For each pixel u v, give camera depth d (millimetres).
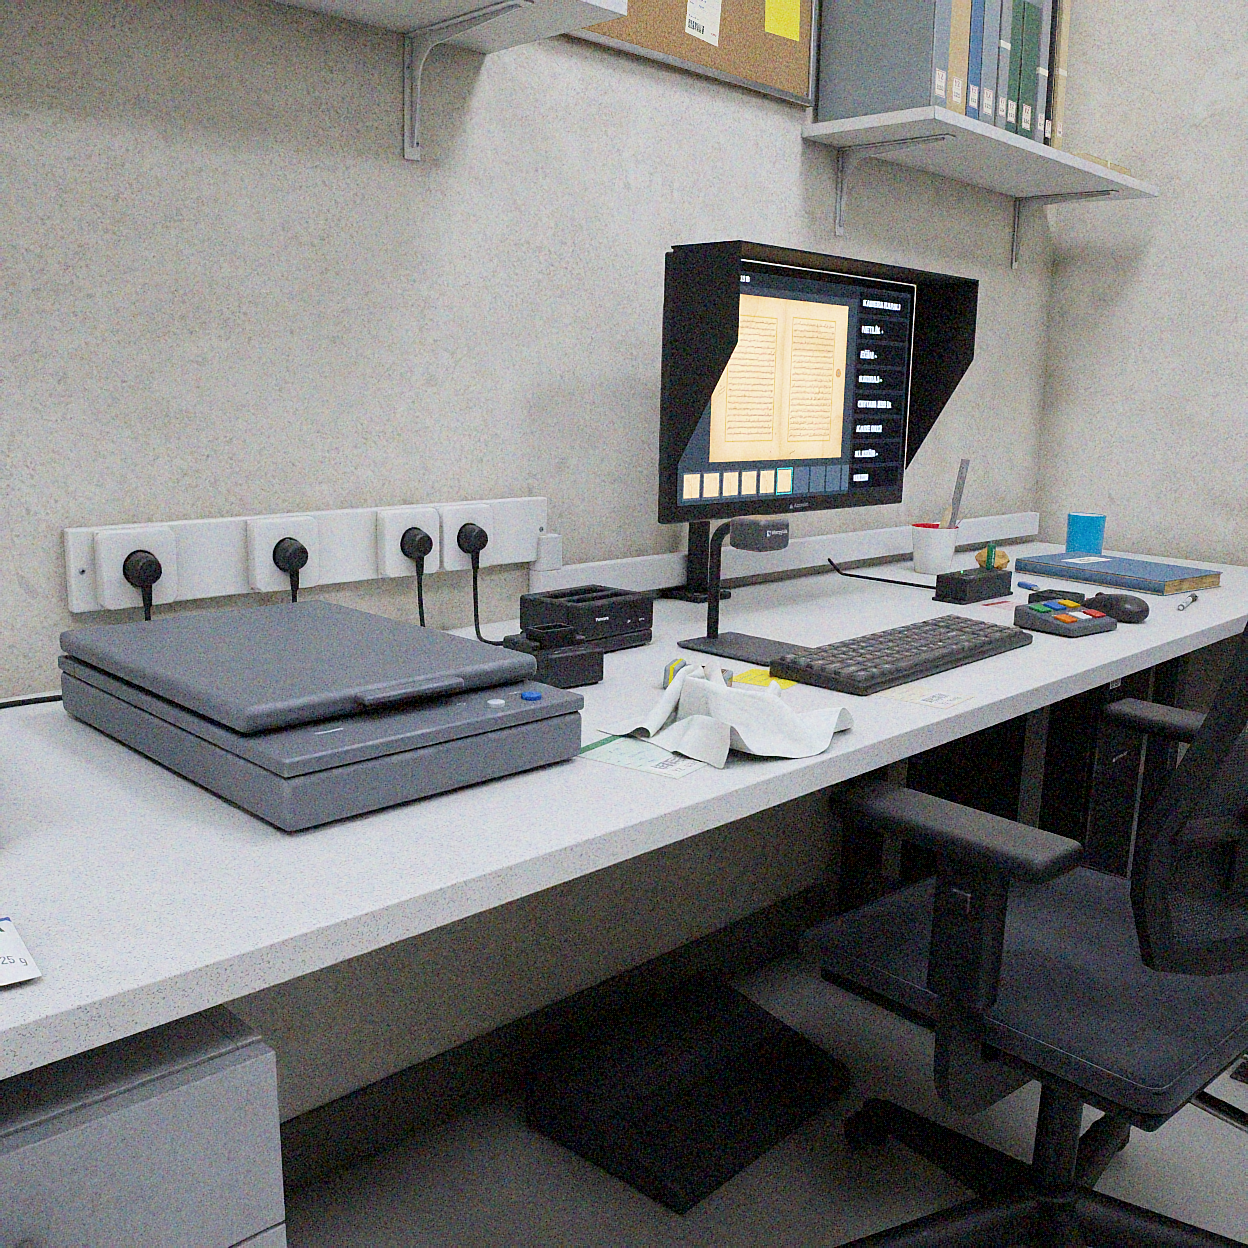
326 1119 1632
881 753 1189
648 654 1536
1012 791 1887
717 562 1583
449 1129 1757
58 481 1263
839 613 1851
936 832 1131
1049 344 2766
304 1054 1604
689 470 1607
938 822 1141
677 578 1940
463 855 869
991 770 1909
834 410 1816
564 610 1498
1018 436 2737
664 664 1483
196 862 841
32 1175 659
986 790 1920
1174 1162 1700
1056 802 1836
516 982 1868
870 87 1952
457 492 1641
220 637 1160
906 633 1585
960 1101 1198
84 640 1137
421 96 1500
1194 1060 1140
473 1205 1591
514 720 1027
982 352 2566
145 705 1040
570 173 1691
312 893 796
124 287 1279
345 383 1491
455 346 1600
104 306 1267
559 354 1730
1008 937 1354
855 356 1833
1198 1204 1607
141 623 1218
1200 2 2427
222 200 1340
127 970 683
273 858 853
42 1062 634
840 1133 1768
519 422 1698
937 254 2385
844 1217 1582
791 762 1104
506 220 1625
